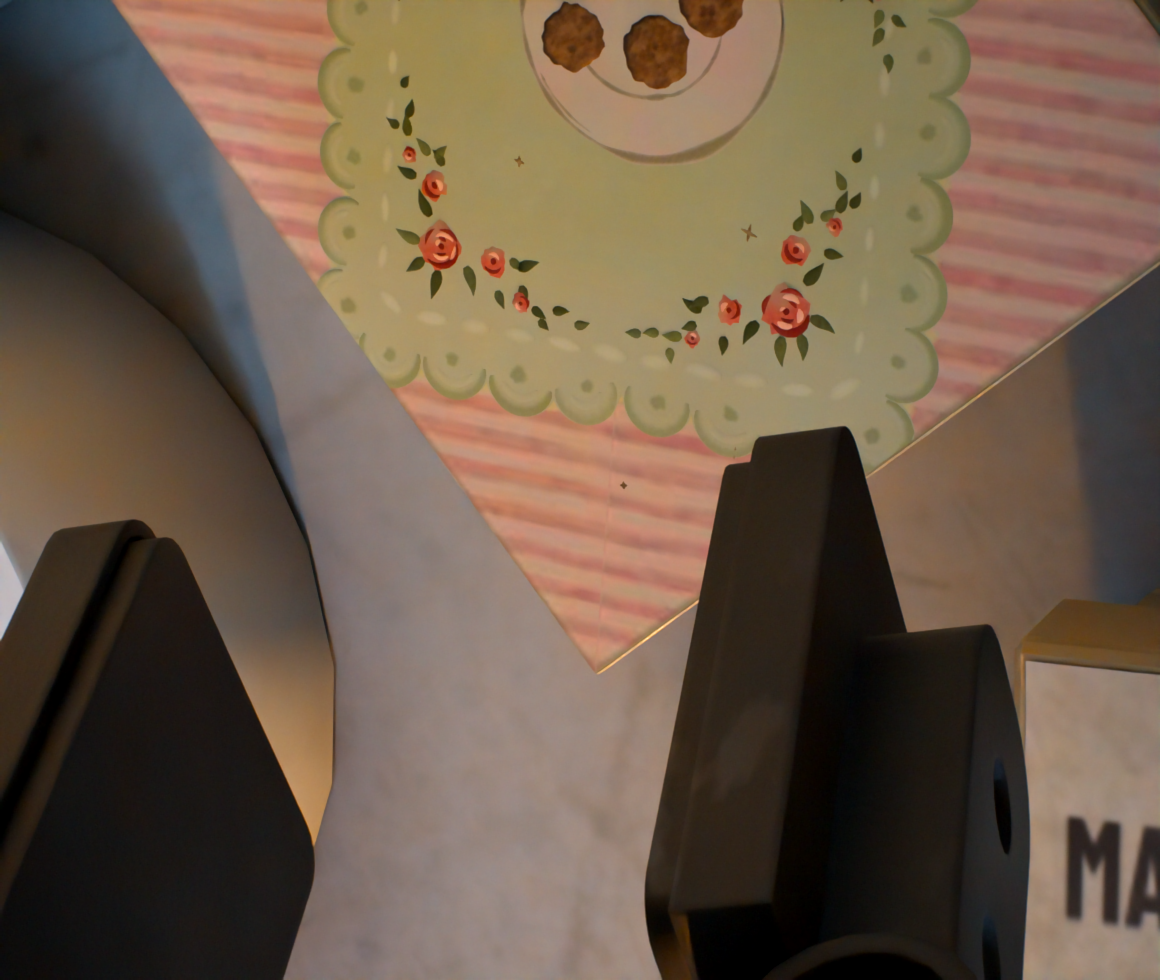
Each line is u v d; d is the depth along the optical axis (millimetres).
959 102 218
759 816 136
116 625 166
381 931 348
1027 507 295
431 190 242
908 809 145
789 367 231
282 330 331
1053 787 264
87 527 174
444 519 328
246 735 181
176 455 322
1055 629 266
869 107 222
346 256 247
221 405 333
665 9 227
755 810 136
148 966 164
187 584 176
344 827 346
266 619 328
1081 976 268
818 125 224
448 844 340
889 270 225
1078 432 290
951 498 299
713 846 135
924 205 222
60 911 154
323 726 339
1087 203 216
